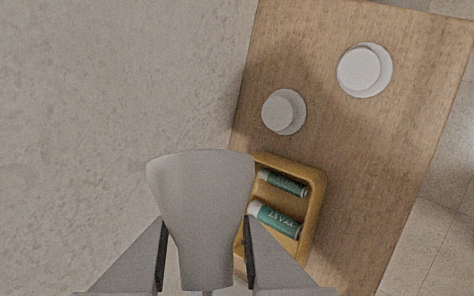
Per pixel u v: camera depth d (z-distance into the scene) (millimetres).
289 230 265
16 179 161
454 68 201
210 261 132
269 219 274
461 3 971
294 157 273
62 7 152
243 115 295
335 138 251
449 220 1079
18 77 146
